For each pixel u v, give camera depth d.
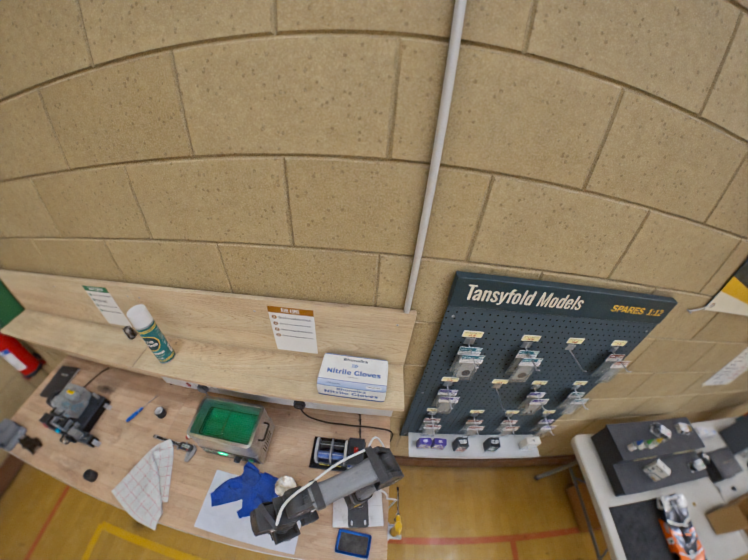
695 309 0.661
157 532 1.185
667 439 0.935
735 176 0.390
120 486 0.761
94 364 1.170
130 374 1.161
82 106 0.421
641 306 0.640
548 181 0.491
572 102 0.387
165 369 0.802
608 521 0.821
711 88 0.304
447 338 0.786
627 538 0.751
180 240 0.659
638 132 0.393
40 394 0.958
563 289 0.629
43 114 0.420
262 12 0.338
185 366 0.822
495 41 0.347
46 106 0.409
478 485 1.579
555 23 0.311
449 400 0.899
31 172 0.516
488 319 0.723
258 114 0.453
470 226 0.577
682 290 0.620
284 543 0.722
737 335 0.723
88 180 0.540
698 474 0.847
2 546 0.823
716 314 0.666
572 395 0.923
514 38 0.339
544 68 0.361
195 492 0.807
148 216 0.609
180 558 1.106
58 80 0.380
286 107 0.445
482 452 1.184
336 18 0.346
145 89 0.412
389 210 0.569
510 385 0.940
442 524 1.391
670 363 0.858
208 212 0.597
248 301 0.755
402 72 0.397
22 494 1.093
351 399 0.785
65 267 0.755
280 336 0.847
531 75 0.372
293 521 0.521
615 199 0.494
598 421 1.212
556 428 1.263
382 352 0.859
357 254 0.650
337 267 0.680
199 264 0.705
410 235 0.605
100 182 0.545
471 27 0.338
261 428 0.893
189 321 0.844
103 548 1.034
